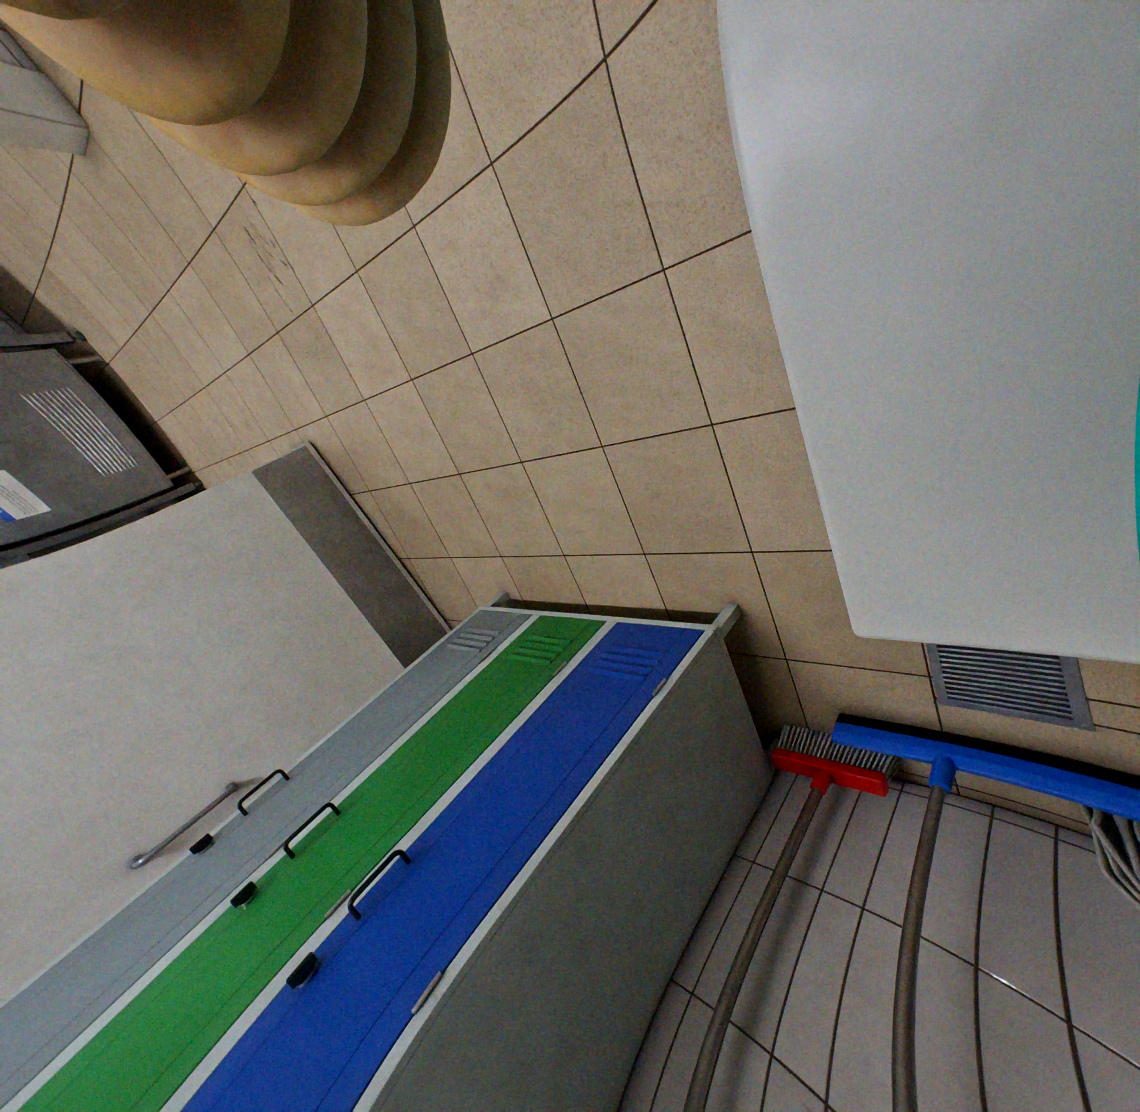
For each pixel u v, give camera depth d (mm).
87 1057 1099
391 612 2382
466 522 1991
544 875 997
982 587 145
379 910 1040
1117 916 1142
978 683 1169
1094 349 114
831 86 115
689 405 1222
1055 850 1224
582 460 1496
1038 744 1174
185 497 3764
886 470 144
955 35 107
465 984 889
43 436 3103
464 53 1130
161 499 3379
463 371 1590
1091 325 113
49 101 2004
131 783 1835
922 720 1296
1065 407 119
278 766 2041
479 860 1045
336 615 2262
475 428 1689
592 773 1118
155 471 3358
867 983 1132
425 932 962
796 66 117
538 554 1836
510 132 1145
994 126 108
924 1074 1044
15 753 1750
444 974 887
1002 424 125
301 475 2308
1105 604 134
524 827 1070
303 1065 884
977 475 133
